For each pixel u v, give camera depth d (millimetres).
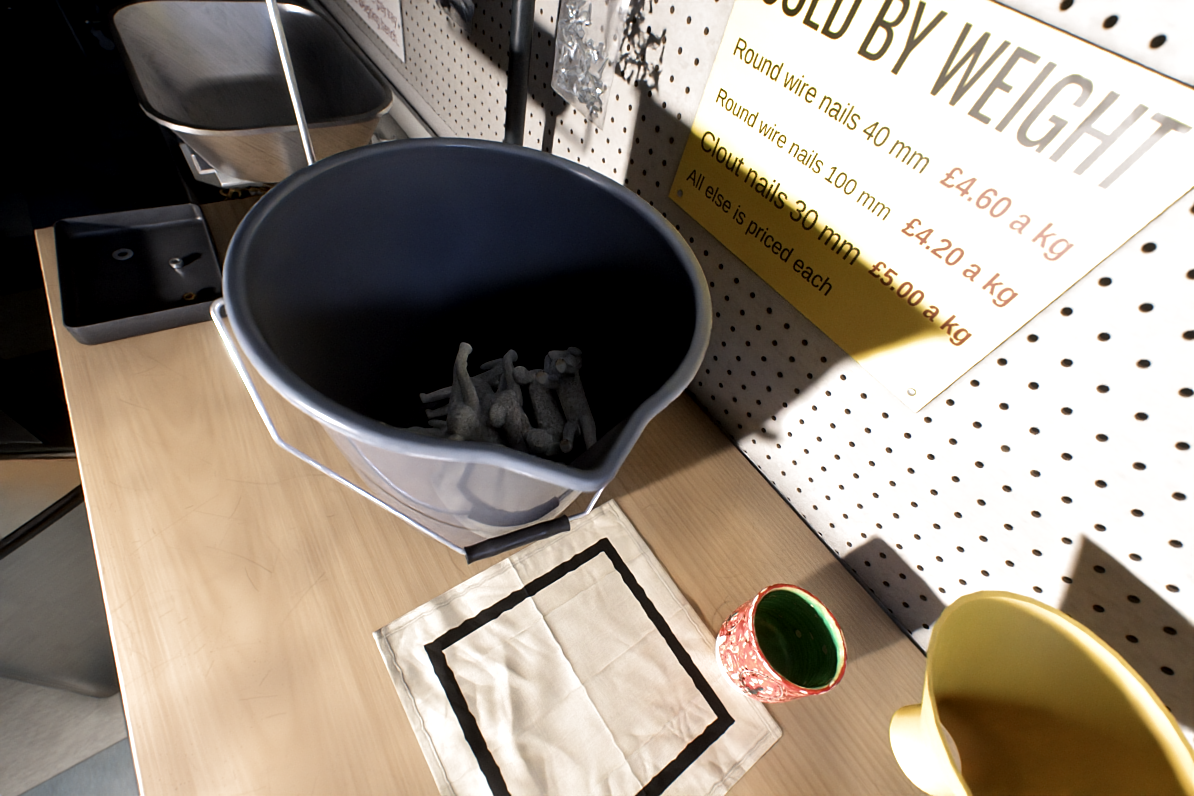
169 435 502
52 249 612
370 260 428
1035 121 303
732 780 416
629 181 615
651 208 403
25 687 1050
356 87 495
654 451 600
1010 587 422
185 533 451
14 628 790
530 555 496
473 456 243
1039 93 298
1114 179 286
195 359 558
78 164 2020
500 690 423
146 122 2265
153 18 479
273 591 436
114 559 428
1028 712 326
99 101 2293
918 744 330
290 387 244
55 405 810
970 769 344
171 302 593
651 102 542
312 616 431
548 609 469
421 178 415
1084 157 292
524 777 391
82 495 762
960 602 307
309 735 383
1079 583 379
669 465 592
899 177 373
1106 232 296
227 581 434
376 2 1011
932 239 370
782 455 576
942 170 350
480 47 774
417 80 1001
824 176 417
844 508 532
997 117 316
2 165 1791
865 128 379
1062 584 389
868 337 437
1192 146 259
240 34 522
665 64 510
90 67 2441
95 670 983
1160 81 260
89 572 854
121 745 1025
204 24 504
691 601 500
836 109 391
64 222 607
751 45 426
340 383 433
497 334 554
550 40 638
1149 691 295
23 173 1836
